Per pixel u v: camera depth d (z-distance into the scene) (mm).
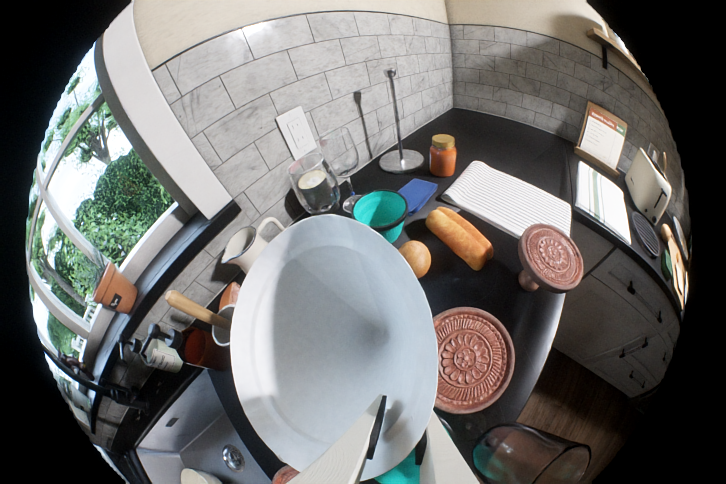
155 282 264
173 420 262
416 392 56
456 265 329
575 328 510
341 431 73
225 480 246
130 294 239
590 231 313
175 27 94
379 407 61
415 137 672
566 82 340
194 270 346
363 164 602
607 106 235
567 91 366
